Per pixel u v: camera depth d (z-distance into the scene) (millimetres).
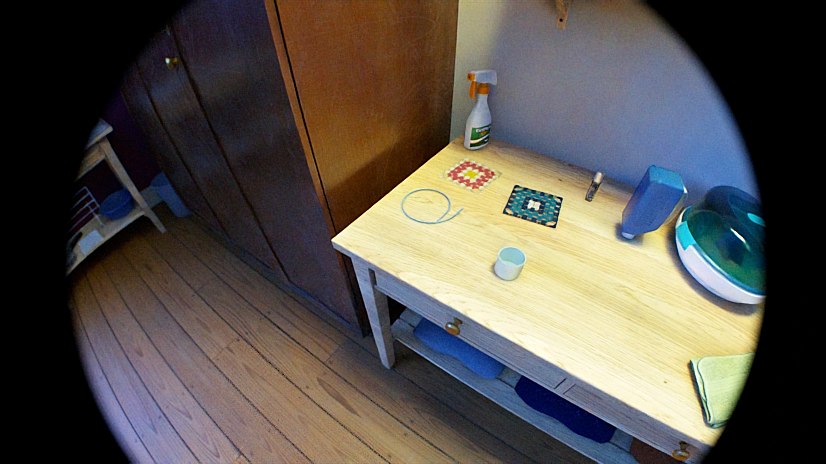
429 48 757
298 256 1062
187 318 1396
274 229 1027
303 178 665
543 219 709
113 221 1591
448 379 1214
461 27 805
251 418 1109
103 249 1716
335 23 506
